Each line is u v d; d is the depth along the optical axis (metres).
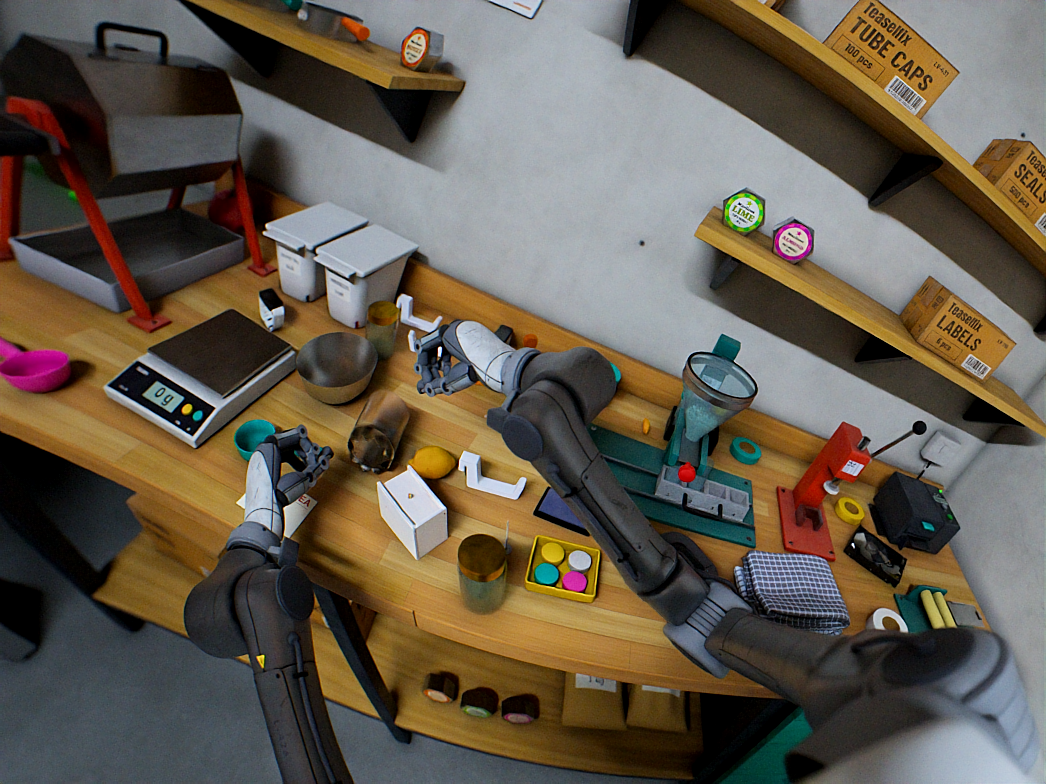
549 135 0.534
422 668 0.559
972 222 0.951
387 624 0.540
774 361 0.990
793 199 0.795
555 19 0.407
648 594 0.437
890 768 0.130
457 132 0.431
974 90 0.767
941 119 0.788
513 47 0.398
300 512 0.200
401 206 0.436
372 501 0.306
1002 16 0.678
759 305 0.900
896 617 0.858
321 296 0.327
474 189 0.512
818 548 0.905
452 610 0.330
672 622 0.452
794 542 0.871
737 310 0.888
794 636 0.379
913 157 0.752
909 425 1.241
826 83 0.603
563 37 0.436
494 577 0.353
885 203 0.863
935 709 0.212
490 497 0.471
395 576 0.288
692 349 0.898
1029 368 1.268
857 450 0.865
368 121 0.296
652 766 0.838
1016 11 0.676
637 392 0.881
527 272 0.655
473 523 0.424
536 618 0.415
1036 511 1.155
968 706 0.225
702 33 0.542
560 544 0.505
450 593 0.340
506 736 0.626
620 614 0.511
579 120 0.545
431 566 0.338
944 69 0.580
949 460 1.376
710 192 0.727
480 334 0.344
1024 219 0.746
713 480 0.854
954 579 1.171
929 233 0.936
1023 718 0.251
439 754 0.530
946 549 1.276
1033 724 0.267
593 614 0.481
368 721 0.416
